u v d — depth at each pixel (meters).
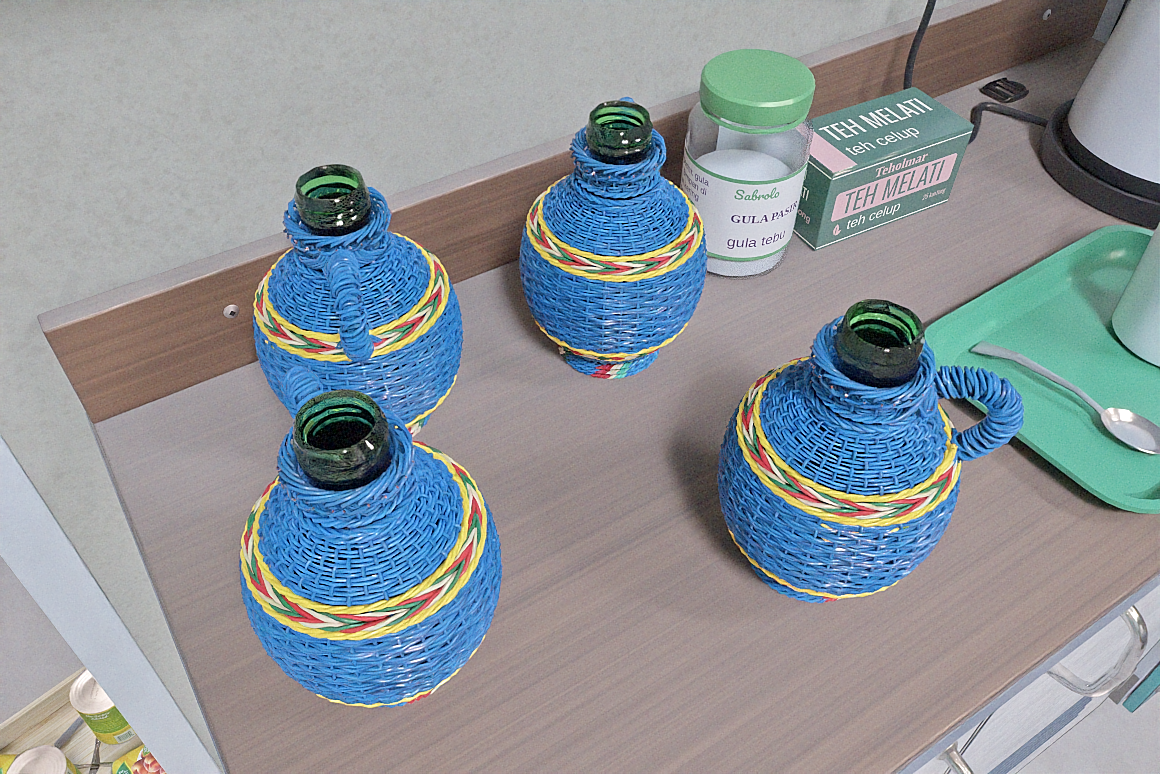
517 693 0.474
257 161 0.571
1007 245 0.727
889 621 0.504
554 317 0.573
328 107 0.575
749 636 0.497
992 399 0.416
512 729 0.461
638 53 0.683
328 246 0.481
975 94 0.883
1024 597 0.515
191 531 0.539
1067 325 0.662
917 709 0.470
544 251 0.557
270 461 0.574
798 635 0.498
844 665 0.486
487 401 0.610
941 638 0.497
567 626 0.500
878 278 0.698
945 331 0.636
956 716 0.468
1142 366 0.635
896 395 0.405
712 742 0.458
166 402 0.606
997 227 0.743
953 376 0.417
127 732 1.352
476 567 0.412
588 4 0.633
